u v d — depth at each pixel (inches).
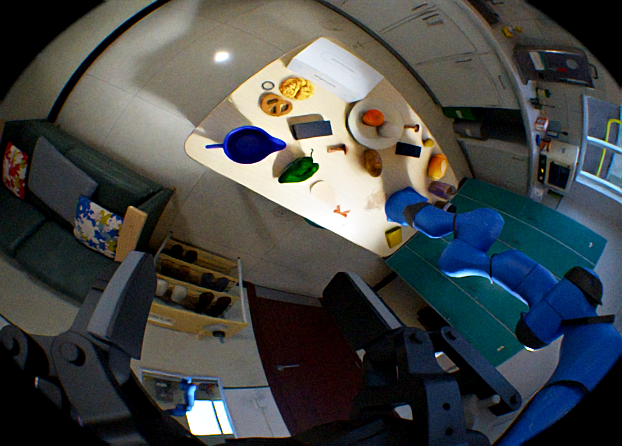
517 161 38.75
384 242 31.27
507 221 47.82
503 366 26.73
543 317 5.16
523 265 9.78
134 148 30.24
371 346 2.02
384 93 16.77
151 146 32.00
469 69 21.47
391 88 16.49
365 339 2.09
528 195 45.97
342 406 27.38
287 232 58.75
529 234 39.12
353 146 19.97
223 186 44.57
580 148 17.28
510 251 11.63
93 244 20.75
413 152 21.51
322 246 66.70
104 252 22.92
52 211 15.83
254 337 42.85
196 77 25.91
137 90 21.51
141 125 27.81
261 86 13.25
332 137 18.67
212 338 34.43
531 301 7.73
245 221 52.14
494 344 28.80
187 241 49.32
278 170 19.12
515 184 48.81
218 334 32.99
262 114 15.18
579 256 20.25
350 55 10.89
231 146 15.54
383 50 31.40
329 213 24.27
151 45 13.65
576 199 32.05
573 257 22.19
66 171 14.12
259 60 27.82
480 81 23.01
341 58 11.00
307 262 69.09
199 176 40.95
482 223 14.25
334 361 47.74
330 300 3.05
